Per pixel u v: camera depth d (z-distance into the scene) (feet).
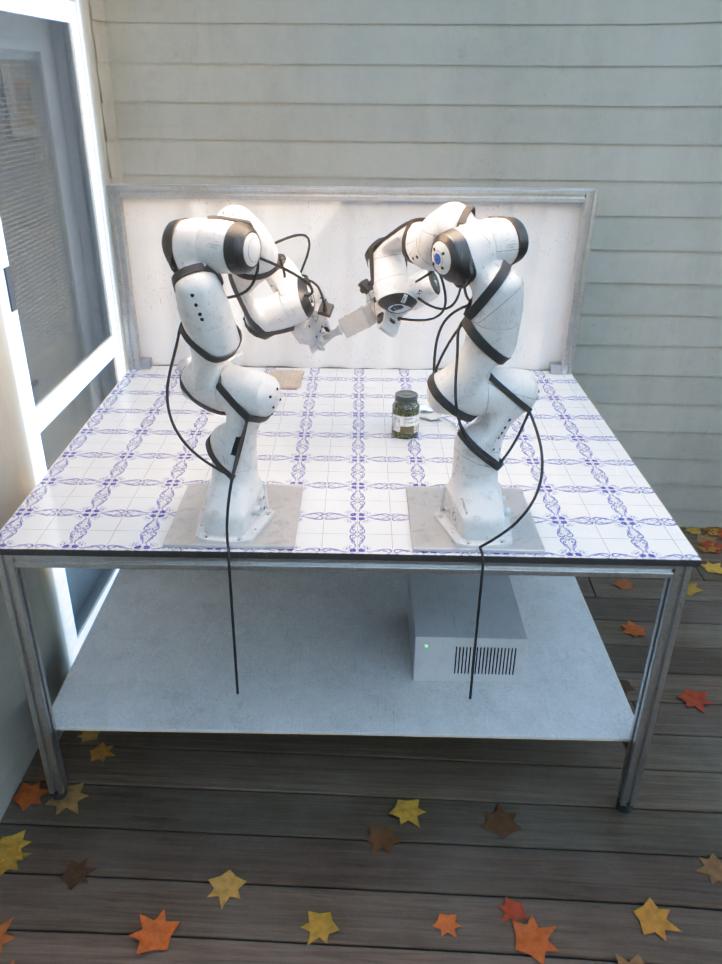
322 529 6.359
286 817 7.228
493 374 5.866
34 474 7.719
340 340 9.741
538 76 9.306
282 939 6.217
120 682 7.652
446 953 6.125
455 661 7.566
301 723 7.181
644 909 6.444
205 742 8.023
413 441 7.902
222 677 7.718
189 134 9.769
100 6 9.100
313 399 8.908
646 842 7.020
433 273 6.724
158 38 9.322
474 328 5.524
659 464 11.472
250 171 9.928
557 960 6.088
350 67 9.364
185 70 9.463
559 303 9.481
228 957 6.088
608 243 10.108
